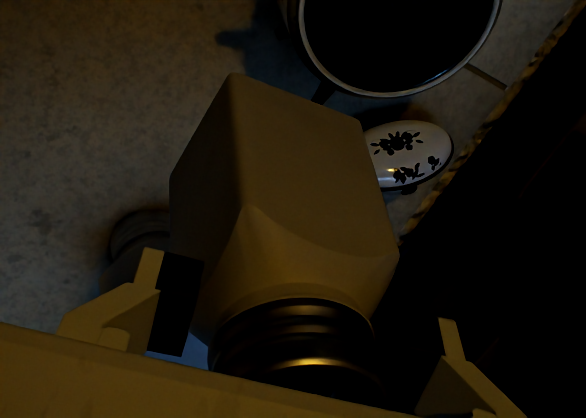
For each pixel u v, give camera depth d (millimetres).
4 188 371
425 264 451
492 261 403
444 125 421
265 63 371
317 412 139
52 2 326
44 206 383
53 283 411
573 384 340
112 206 393
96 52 345
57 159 370
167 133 378
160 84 362
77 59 344
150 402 130
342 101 395
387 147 381
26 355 131
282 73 377
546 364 356
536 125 413
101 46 344
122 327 163
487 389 172
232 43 360
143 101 365
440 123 420
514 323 379
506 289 390
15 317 417
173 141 382
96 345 140
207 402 134
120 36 344
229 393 137
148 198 397
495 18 326
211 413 132
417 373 183
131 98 362
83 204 388
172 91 366
